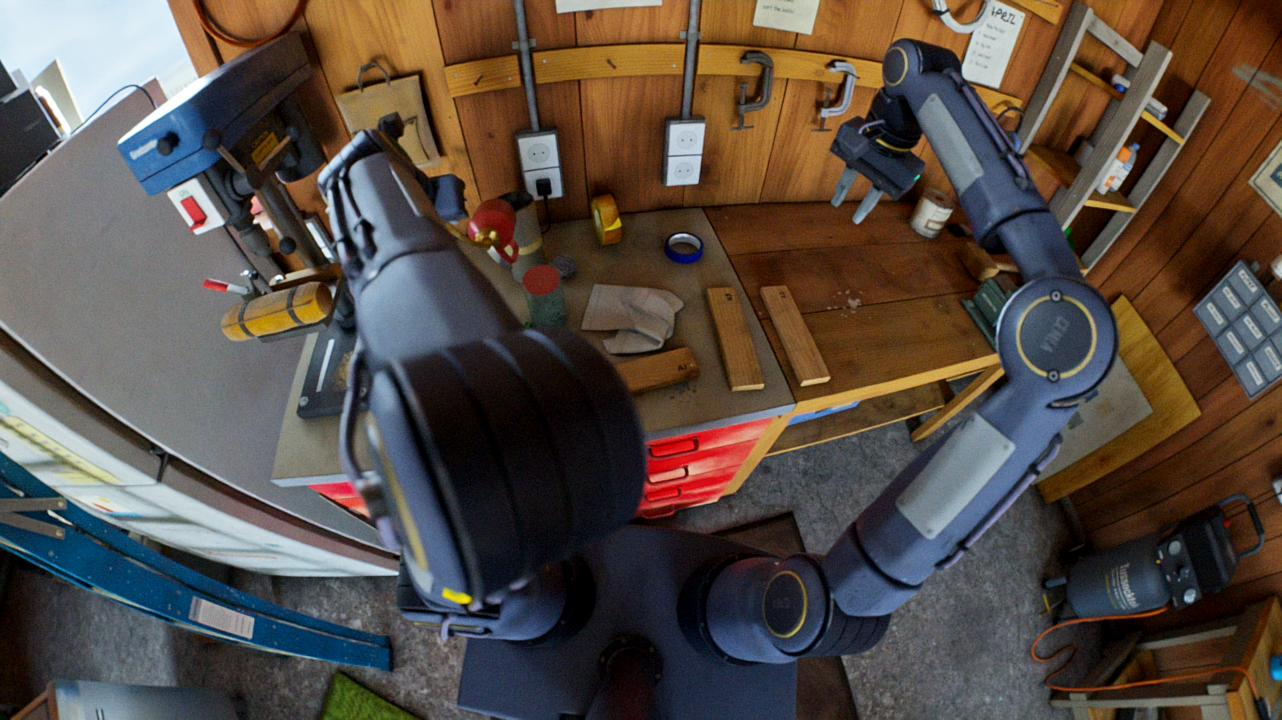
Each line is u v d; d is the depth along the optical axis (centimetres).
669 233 105.9
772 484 159.6
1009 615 118.3
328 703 96.5
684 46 73.9
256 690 92.7
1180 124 60.9
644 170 100.9
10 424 18.8
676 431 74.9
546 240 103.7
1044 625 112.1
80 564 26.2
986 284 87.6
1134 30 60.0
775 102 89.9
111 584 31.2
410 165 31.0
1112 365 17.6
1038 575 126.3
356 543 106.9
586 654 46.8
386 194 22.2
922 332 88.4
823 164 107.6
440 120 77.8
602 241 99.6
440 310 15.3
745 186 110.6
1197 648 51.8
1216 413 66.4
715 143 97.6
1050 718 85.4
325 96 64.5
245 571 121.9
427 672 112.1
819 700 109.0
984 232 26.7
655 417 74.9
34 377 20.6
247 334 56.3
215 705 71.0
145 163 28.6
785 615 34.2
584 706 42.5
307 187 79.5
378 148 27.5
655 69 77.4
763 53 74.8
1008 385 23.6
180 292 54.1
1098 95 86.1
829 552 34.6
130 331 40.9
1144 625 82.2
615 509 14.0
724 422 76.2
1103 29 60.7
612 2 65.2
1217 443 65.0
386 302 16.0
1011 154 23.8
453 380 11.7
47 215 21.7
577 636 48.2
